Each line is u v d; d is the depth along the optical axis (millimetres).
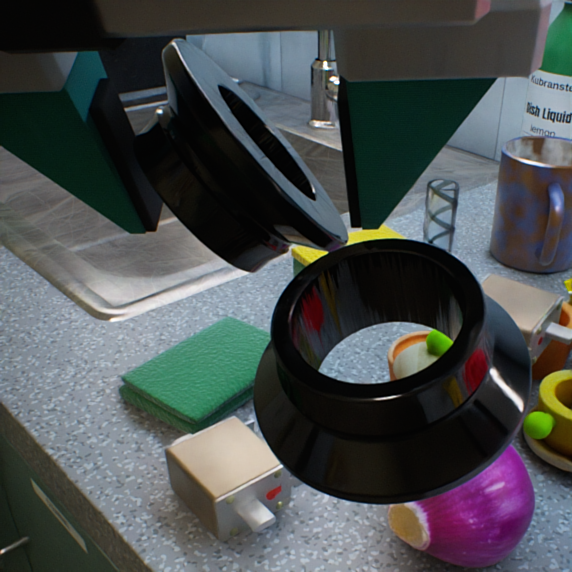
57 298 542
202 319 525
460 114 100
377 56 89
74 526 613
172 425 420
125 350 487
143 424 423
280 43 1032
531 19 85
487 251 639
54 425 420
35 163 111
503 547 328
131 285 559
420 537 315
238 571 337
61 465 392
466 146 867
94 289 551
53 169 112
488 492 318
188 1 69
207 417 417
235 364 442
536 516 374
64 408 433
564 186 556
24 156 109
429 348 389
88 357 479
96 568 615
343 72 92
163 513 366
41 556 805
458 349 90
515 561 348
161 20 70
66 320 517
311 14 70
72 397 442
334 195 896
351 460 95
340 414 91
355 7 69
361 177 112
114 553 376
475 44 88
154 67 1056
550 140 611
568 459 396
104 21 71
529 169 555
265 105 1005
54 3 68
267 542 352
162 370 436
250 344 462
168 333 507
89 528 396
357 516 369
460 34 86
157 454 402
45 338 496
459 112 100
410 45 88
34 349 484
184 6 69
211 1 69
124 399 443
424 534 314
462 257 627
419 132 103
